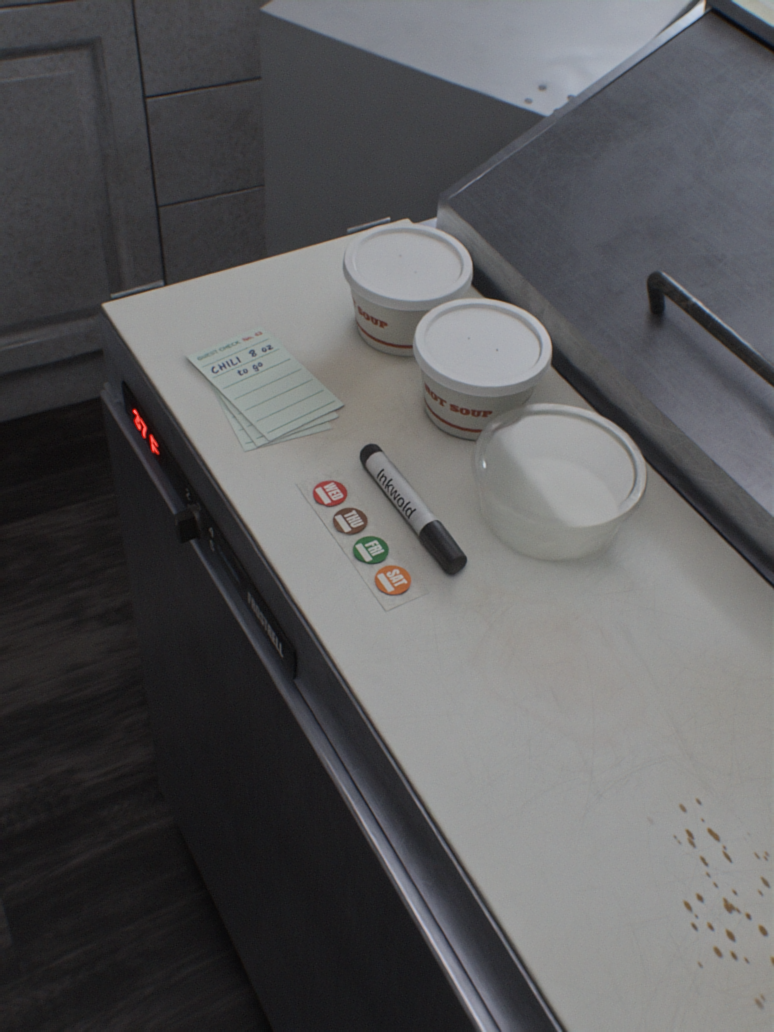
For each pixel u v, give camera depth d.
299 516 0.833
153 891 1.558
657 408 0.878
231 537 0.858
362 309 0.938
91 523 1.977
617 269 0.954
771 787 0.711
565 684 0.750
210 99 1.869
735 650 0.777
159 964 1.498
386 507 0.844
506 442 0.898
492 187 1.039
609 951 0.637
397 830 0.742
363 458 0.861
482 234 1.014
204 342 0.955
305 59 1.402
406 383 0.937
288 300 1.000
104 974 1.487
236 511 0.835
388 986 0.840
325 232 1.549
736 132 0.991
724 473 0.836
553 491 0.866
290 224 1.574
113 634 1.827
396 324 0.928
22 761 1.674
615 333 0.922
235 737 1.026
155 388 0.918
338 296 1.008
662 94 1.037
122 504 1.124
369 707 0.728
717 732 0.733
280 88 1.447
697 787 0.707
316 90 1.420
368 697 0.733
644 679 0.756
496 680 0.748
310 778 0.848
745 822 0.694
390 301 0.906
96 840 1.601
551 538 0.834
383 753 0.714
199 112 1.875
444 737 0.717
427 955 0.736
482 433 0.889
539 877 0.662
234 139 1.935
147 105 1.829
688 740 0.728
